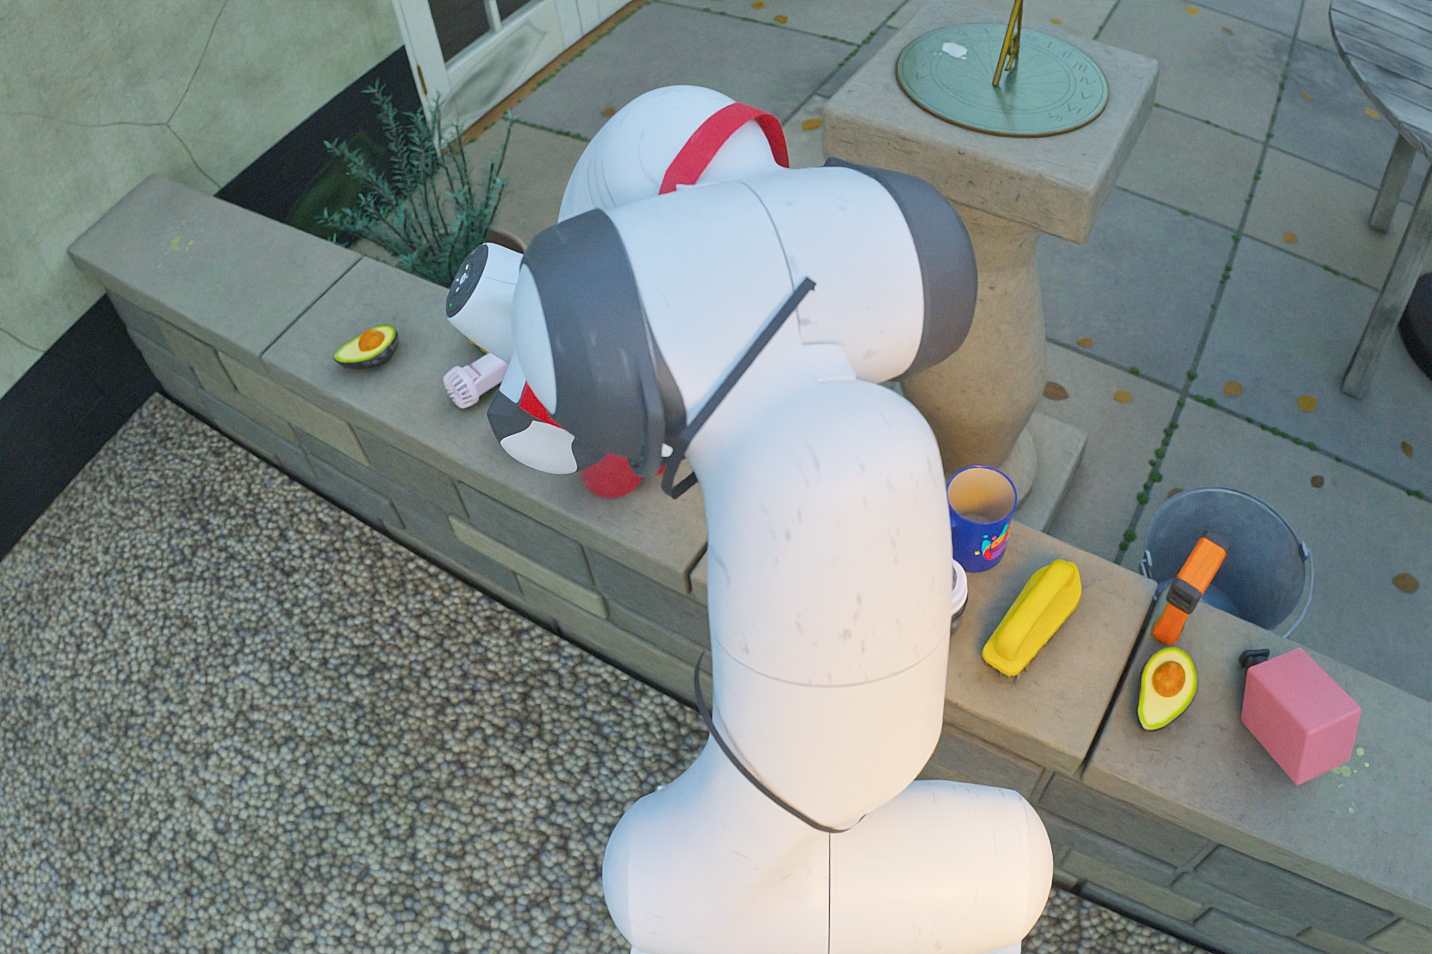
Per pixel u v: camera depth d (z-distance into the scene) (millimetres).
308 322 1608
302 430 1821
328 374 1530
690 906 531
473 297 858
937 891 523
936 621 451
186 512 1986
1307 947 1183
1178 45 2928
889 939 527
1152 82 1274
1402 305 1800
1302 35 2977
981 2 3123
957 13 1384
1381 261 2286
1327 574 1781
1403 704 1051
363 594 1834
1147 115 1320
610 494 1336
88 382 2029
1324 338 2142
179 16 1868
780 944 533
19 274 1774
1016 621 1093
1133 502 1929
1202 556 1054
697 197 462
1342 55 1647
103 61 1754
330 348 1565
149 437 2127
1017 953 835
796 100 2819
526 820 1555
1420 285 2152
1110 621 1172
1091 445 2020
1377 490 1881
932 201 481
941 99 1239
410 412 1466
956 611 1133
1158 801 1050
